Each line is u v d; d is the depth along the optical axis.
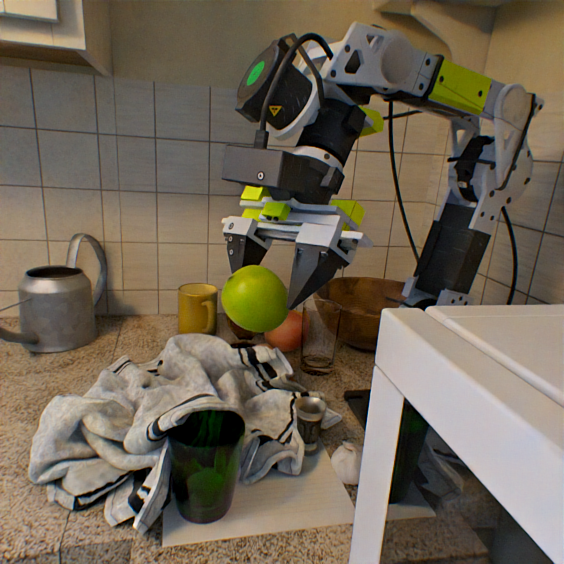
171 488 0.510
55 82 0.885
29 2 0.575
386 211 1.095
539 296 0.773
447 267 0.626
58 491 0.513
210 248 1.038
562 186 0.730
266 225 0.502
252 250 0.513
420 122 1.047
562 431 0.189
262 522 0.503
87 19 0.636
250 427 0.590
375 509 0.331
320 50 0.484
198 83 0.940
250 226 0.505
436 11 0.870
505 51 0.867
